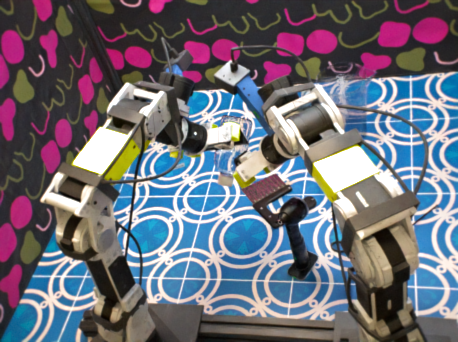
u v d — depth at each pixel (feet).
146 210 4.904
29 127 4.690
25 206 4.621
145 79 5.872
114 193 3.044
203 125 3.638
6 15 4.490
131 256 4.606
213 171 5.043
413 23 4.946
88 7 5.388
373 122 5.019
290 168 4.869
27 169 4.653
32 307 4.488
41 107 4.845
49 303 4.477
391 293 2.881
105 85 5.850
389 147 4.788
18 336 4.342
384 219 2.460
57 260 4.747
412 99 5.103
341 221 2.562
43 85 4.881
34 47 4.790
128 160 3.118
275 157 3.166
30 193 4.681
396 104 5.105
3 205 4.384
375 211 2.464
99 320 3.463
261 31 5.237
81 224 3.033
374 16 4.956
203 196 4.870
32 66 4.754
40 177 4.807
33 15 4.797
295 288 4.091
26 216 4.630
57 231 3.098
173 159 5.256
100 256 3.154
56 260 4.750
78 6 5.282
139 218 4.860
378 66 5.294
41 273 4.693
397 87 5.247
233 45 5.394
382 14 4.932
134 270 4.506
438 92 5.091
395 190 2.512
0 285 4.348
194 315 3.942
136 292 3.447
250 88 3.130
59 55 5.114
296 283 4.116
